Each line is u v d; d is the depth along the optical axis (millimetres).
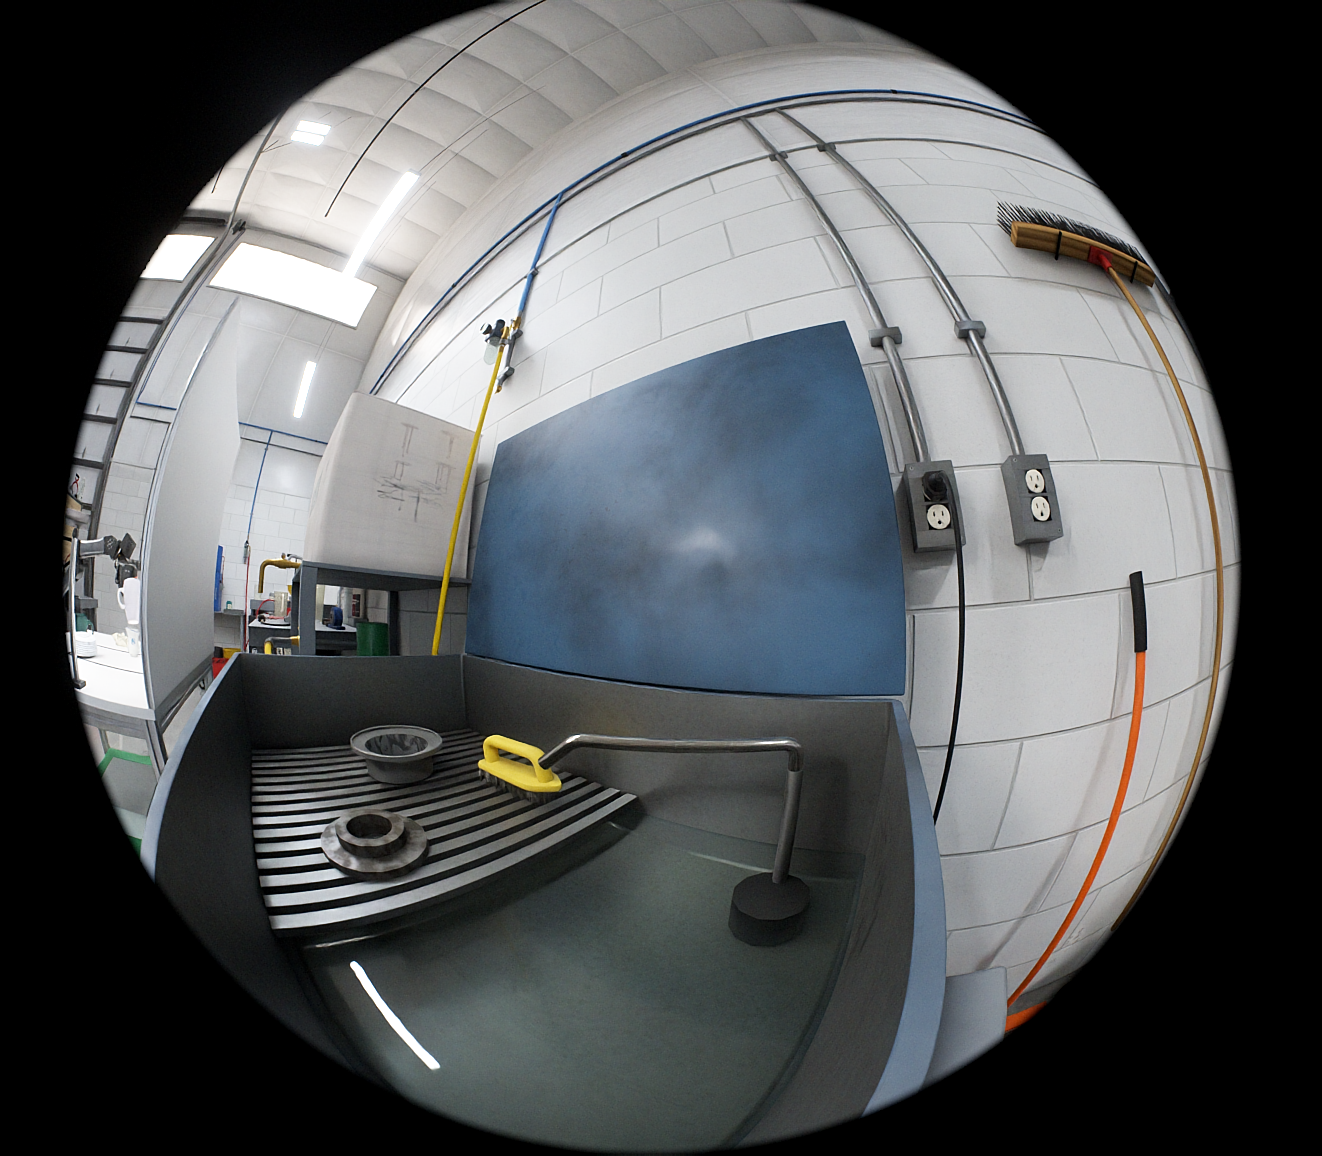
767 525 476
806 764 377
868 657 372
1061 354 259
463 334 1435
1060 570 295
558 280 1022
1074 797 200
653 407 635
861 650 378
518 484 820
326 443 3598
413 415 812
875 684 360
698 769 452
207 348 241
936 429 422
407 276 4135
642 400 655
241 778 193
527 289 1107
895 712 291
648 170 888
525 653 685
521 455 844
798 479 463
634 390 674
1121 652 199
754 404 522
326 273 2847
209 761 103
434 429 872
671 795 468
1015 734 308
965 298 365
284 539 3137
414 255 3746
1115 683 198
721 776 433
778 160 557
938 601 412
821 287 528
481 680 743
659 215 799
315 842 207
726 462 529
